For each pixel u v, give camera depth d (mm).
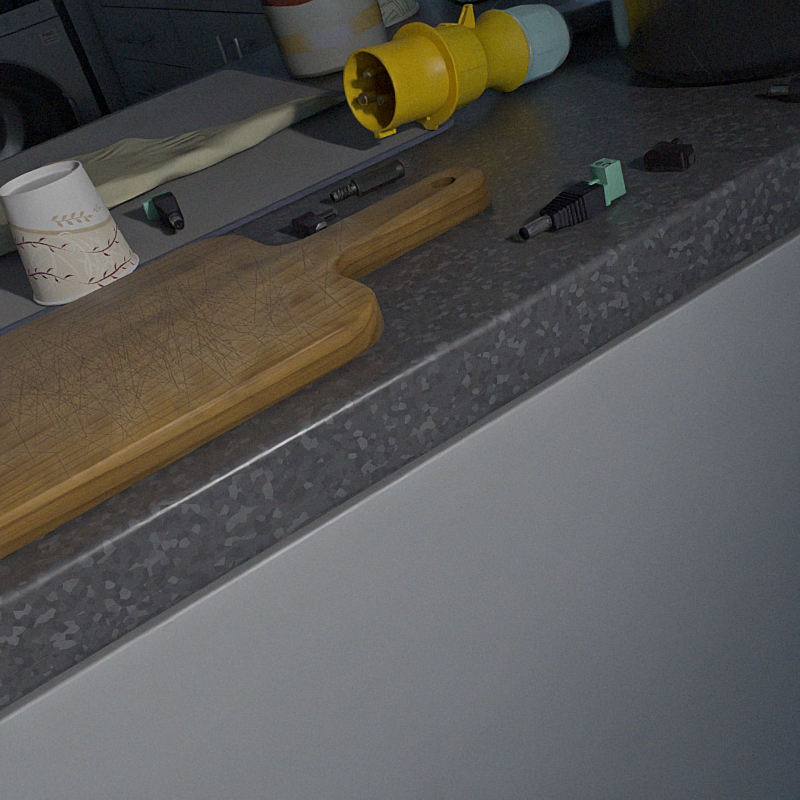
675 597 533
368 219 510
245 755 428
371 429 413
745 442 526
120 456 388
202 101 865
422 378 418
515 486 459
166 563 385
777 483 548
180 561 388
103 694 388
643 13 574
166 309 486
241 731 423
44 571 365
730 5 540
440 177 531
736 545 546
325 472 408
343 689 443
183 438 399
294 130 720
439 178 530
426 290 466
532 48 645
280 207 609
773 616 579
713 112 547
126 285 526
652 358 478
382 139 650
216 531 392
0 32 3129
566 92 640
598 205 480
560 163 547
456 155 600
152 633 391
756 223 486
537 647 494
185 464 398
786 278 507
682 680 555
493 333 429
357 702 449
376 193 585
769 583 569
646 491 501
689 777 583
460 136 626
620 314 460
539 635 492
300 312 443
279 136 718
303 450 400
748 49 547
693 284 477
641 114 574
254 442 398
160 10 2716
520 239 483
